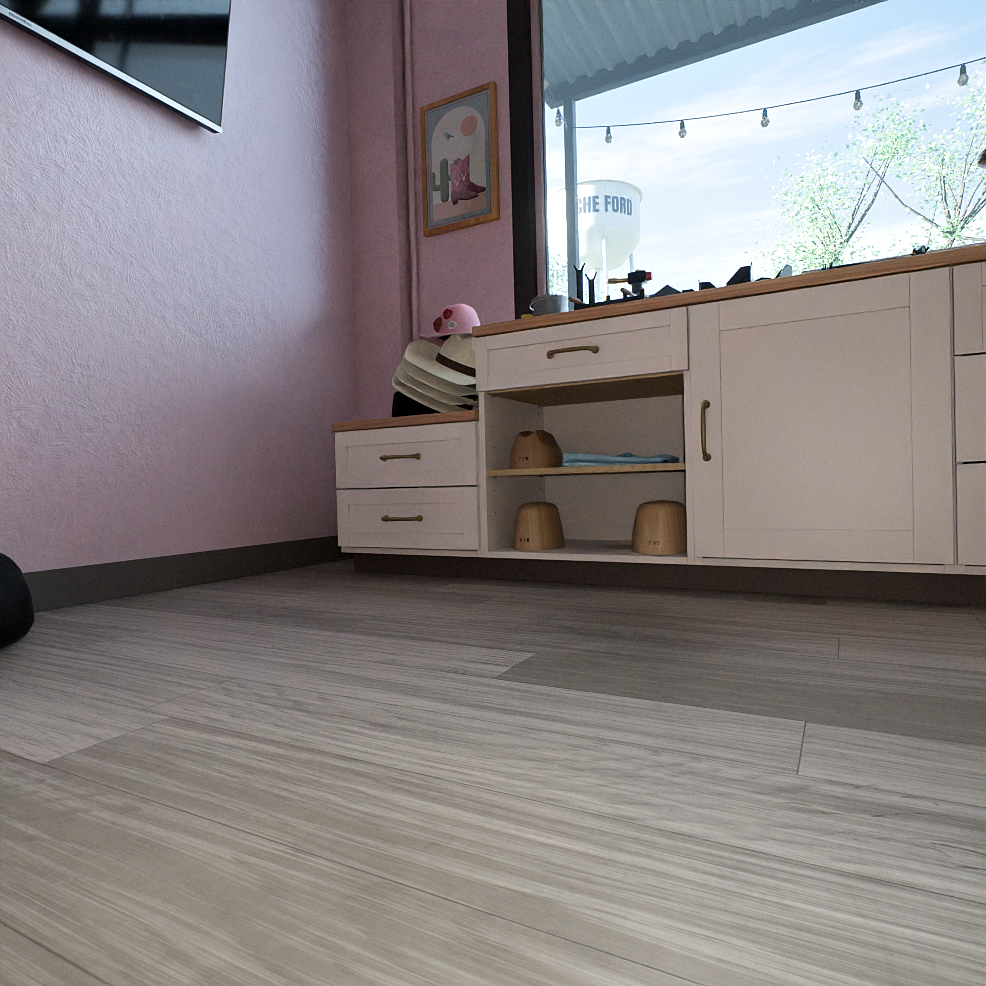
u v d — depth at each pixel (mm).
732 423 1550
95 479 1718
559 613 1405
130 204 1814
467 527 1899
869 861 477
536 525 1889
